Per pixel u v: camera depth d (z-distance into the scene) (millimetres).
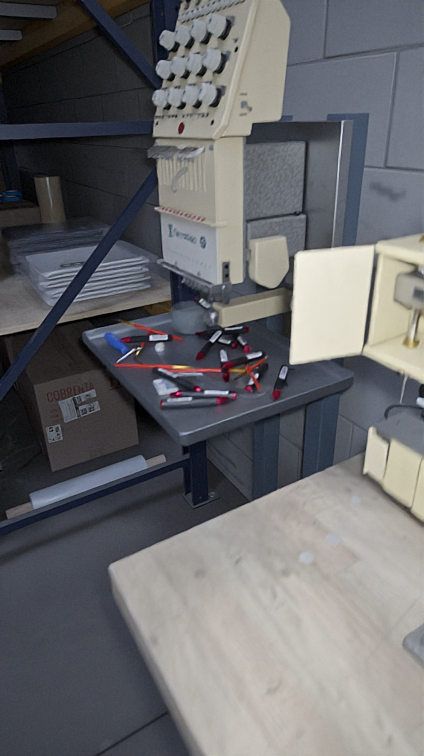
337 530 551
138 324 1157
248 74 715
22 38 2289
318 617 456
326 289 396
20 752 1178
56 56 2531
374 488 612
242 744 366
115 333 1132
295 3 1097
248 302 975
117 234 1372
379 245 390
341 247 881
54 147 2977
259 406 833
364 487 614
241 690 400
